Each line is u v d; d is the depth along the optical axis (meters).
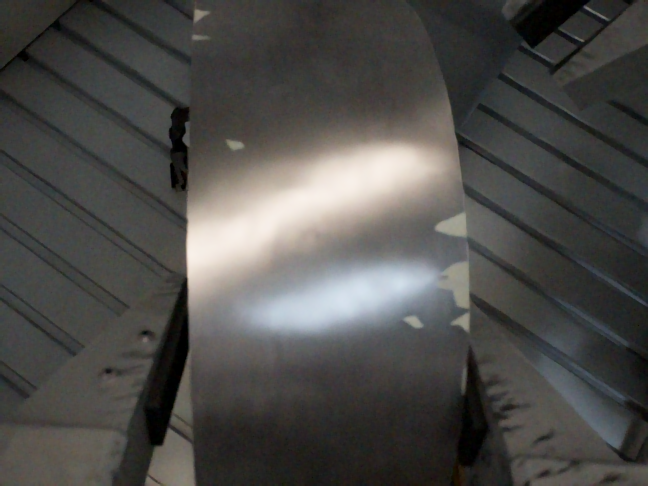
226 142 0.079
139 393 0.074
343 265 0.078
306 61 0.088
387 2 0.108
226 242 0.076
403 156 0.083
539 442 0.073
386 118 0.085
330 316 0.078
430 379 0.082
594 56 0.095
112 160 0.495
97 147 0.498
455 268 0.081
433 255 0.080
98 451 0.063
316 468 0.084
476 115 0.545
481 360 0.087
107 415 0.070
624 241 0.521
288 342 0.077
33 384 0.428
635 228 0.518
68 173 0.488
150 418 0.078
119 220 0.477
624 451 0.450
